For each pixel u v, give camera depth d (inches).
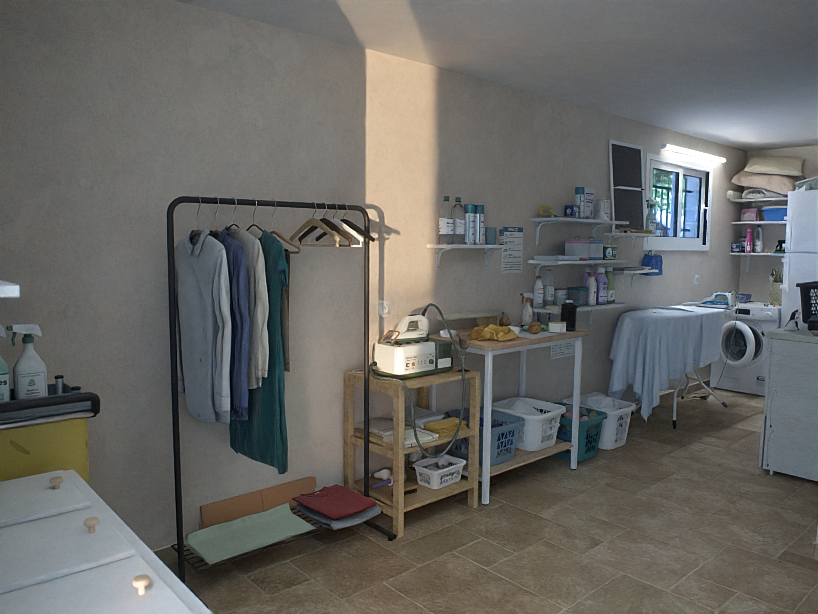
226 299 90.98
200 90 106.37
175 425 97.17
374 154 131.82
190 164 106.32
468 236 146.45
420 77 138.43
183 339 101.84
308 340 124.74
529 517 129.73
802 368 147.23
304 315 123.68
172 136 103.92
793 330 155.47
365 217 118.41
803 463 148.05
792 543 117.73
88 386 98.31
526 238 167.01
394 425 119.00
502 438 141.79
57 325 94.68
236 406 97.78
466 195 150.83
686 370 193.03
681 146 220.23
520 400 163.35
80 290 96.46
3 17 86.57
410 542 118.42
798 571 107.23
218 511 113.48
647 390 184.67
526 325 157.79
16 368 77.84
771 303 238.86
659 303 218.11
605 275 180.23
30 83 89.59
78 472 70.21
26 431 66.27
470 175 151.19
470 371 132.08
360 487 130.67
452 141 146.38
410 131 137.77
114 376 100.83
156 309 104.50
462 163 149.10
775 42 118.99
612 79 149.64
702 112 184.49
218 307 91.54
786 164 237.25
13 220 89.67
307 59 119.50
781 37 115.98
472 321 155.69
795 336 147.93
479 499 138.85
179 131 104.61
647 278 211.18
